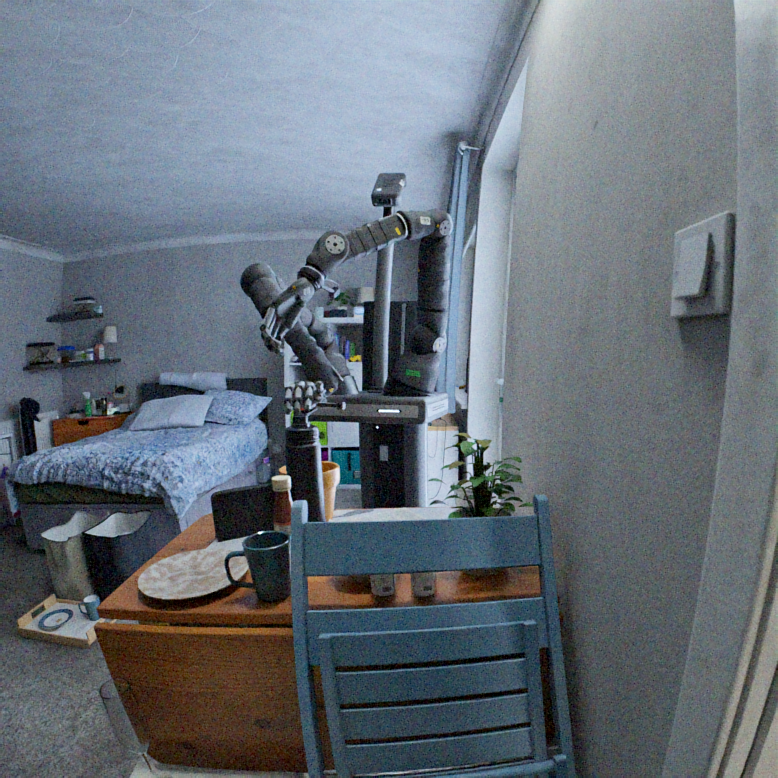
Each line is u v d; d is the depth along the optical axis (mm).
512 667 652
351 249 981
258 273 965
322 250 867
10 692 817
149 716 525
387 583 675
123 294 2958
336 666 570
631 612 536
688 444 419
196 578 634
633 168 497
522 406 1070
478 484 726
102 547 1463
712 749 350
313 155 2058
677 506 439
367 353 1535
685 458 424
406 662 604
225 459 2623
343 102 1561
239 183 2238
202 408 3008
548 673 697
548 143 854
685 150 389
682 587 430
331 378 1052
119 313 2984
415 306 1510
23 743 684
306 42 1085
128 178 1706
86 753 780
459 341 3800
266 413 3683
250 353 3581
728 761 349
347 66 1293
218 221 2867
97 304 2862
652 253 467
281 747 619
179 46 875
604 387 605
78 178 1470
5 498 1904
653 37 417
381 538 649
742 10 257
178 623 581
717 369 372
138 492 1890
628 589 544
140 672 510
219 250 3241
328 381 1048
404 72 1399
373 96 1552
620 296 549
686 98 375
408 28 1120
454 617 654
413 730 590
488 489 772
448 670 621
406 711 592
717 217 342
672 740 413
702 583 375
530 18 1039
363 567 630
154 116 1231
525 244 1044
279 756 621
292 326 899
